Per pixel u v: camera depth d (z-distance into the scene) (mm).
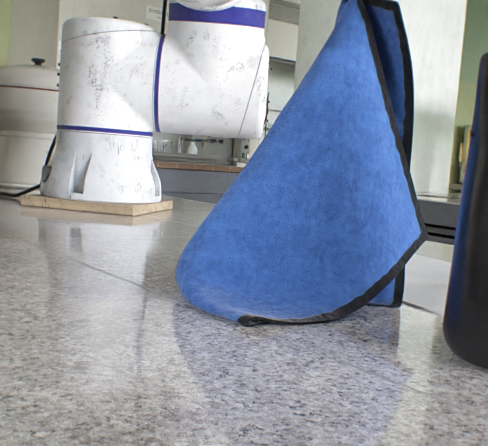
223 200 506
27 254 657
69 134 1129
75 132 1123
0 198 1231
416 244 539
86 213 1084
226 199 504
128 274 594
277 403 310
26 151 1577
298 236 491
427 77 3500
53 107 1568
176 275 510
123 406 292
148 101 1121
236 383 333
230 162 5215
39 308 450
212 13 1089
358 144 502
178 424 277
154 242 810
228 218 496
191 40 1105
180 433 269
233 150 5203
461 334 388
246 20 1107
